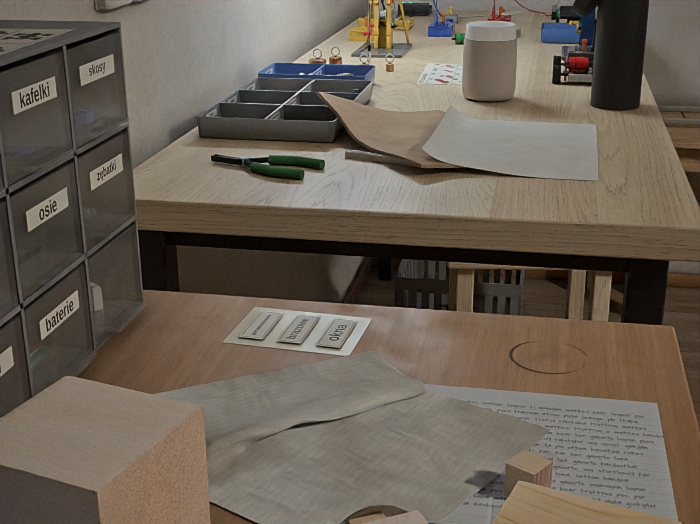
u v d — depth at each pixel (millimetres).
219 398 724
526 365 773
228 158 1244
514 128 1417
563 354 790
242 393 731
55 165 713
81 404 534
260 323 845
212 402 718
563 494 473
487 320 853
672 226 1018
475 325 843
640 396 725
